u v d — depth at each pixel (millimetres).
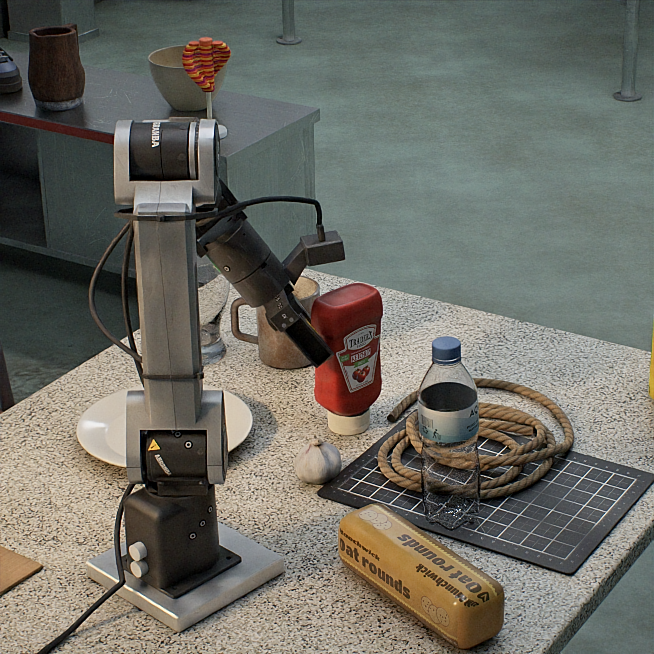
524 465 1852
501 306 3955
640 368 2061
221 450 1590
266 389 2031
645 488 1804
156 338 1556
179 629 1591
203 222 1763
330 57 5761
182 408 1583
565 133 5026
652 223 4390
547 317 3897
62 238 3982
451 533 1733
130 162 1535
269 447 1906
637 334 3809
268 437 1926
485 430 1905
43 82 3853
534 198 4562
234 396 1975
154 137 1535
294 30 5920
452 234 4349
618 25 6048
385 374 2060
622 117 5146
